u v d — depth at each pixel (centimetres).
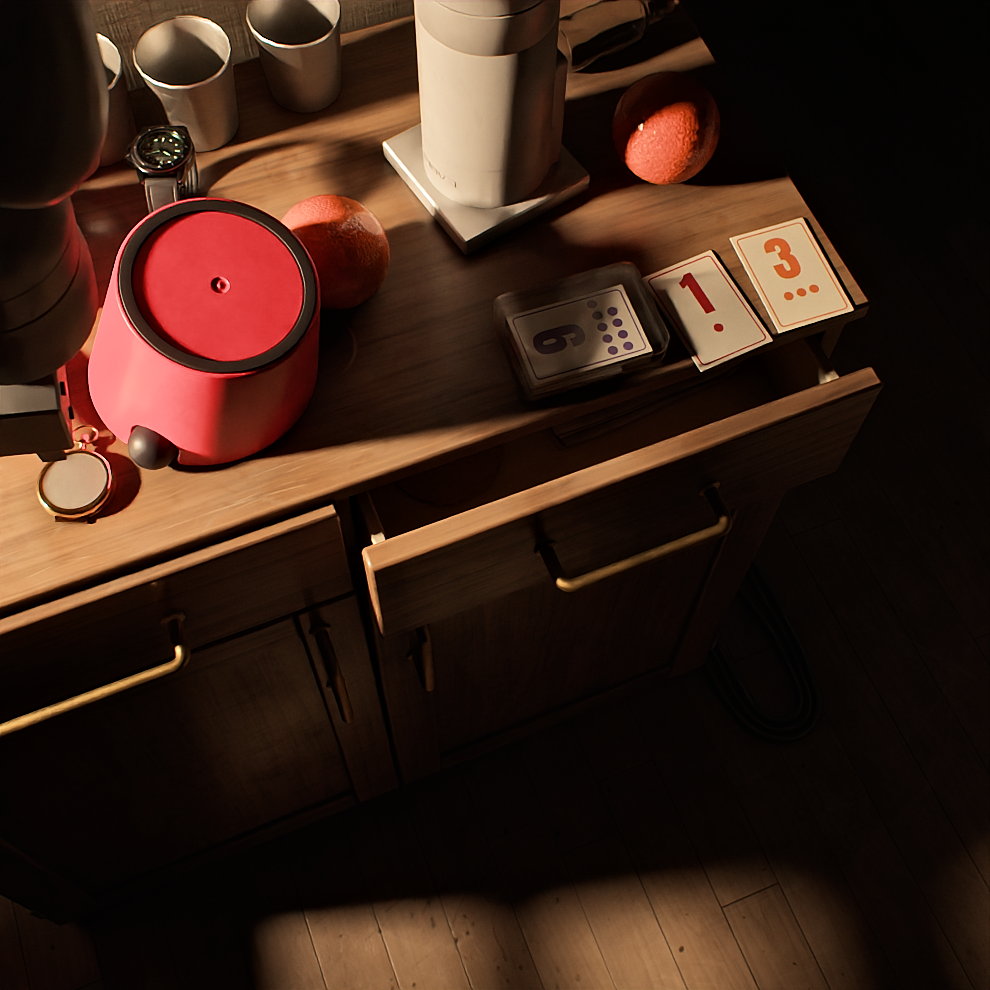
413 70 98.8
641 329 86.3
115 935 145.1
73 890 129.5
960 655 162.7
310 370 80.5
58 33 34.0
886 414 178.9
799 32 212.3
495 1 74.6
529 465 96.9
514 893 148.0
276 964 144.0
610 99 98.0
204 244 75.8
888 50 210.8
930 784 155.0
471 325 88.1
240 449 81.5
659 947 145.7
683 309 89.0
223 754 114.7
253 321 75.0
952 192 197.4
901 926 147.4
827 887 149.2
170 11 94.0
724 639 162.9
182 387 74.4
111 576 80.1
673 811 152.7
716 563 122.0
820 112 204.4
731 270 90.8
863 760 156.2
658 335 88.1
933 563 168.5
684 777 154.6
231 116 93.3
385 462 83.0
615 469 84.4
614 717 157.9
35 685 86.3
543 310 86.8
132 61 96.4
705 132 88.7
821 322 89.2
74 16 34.8
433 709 126.0
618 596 120.8
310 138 95.5
